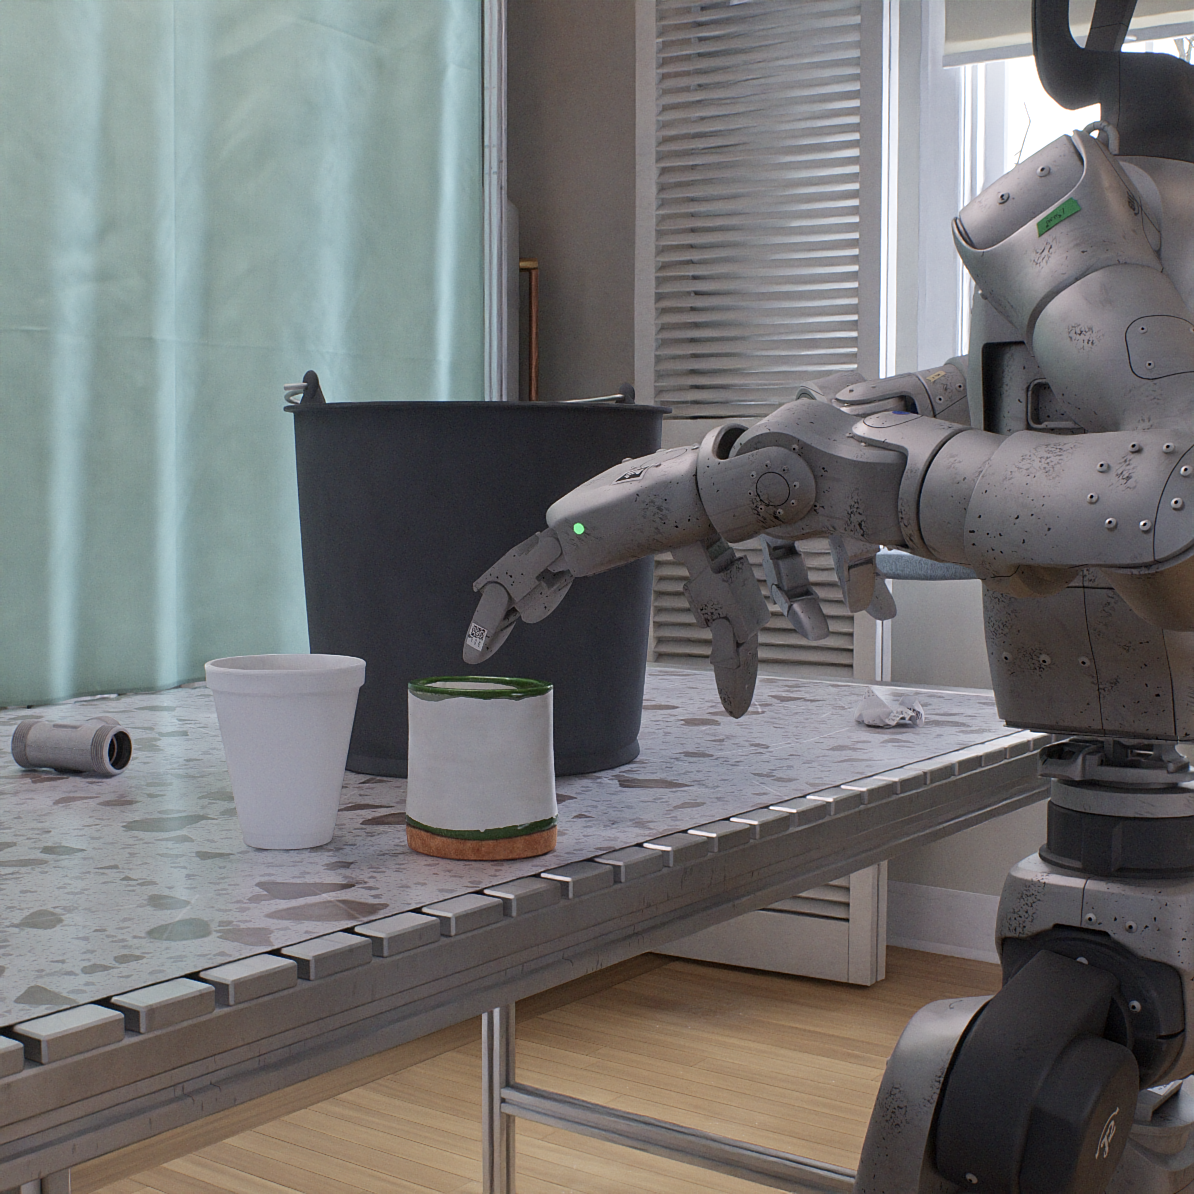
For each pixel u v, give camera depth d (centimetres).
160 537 176.0
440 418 121.8
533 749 100.7
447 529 122.7
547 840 101.8
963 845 354.8
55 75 163.7
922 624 357.3
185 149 177.9
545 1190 238.7
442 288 210.0
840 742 143.8
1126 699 87.8
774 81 337.8
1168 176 83.5
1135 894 88.9
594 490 84.3
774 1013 317.6
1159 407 69.8
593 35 383.9
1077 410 73.8
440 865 98.8
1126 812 91.4
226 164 183.3
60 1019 71.0
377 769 127.1
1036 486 70.2
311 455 128.3
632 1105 271.2
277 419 188.4
